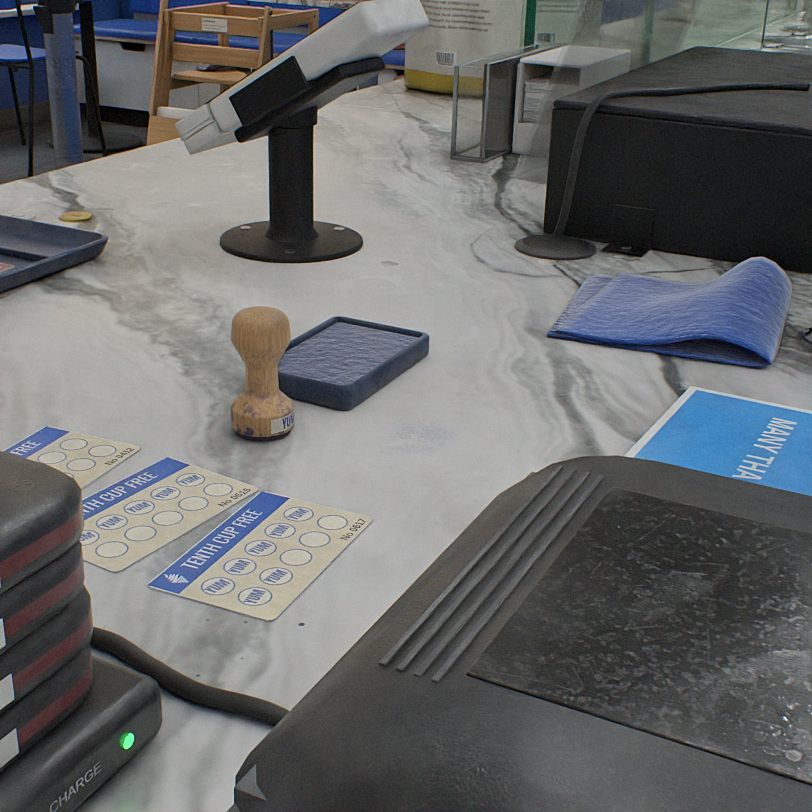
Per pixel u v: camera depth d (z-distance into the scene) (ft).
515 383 2.112
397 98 4.858
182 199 3.244
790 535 0.748
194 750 1.202
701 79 3.277
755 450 1.855
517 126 3.896
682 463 1.795
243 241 2.828
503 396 2.057
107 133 18.700
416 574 1.519
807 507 0.786
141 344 2.235
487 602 0.671
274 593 1.465
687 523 0.758
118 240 2.864
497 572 0.701
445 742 0.561
